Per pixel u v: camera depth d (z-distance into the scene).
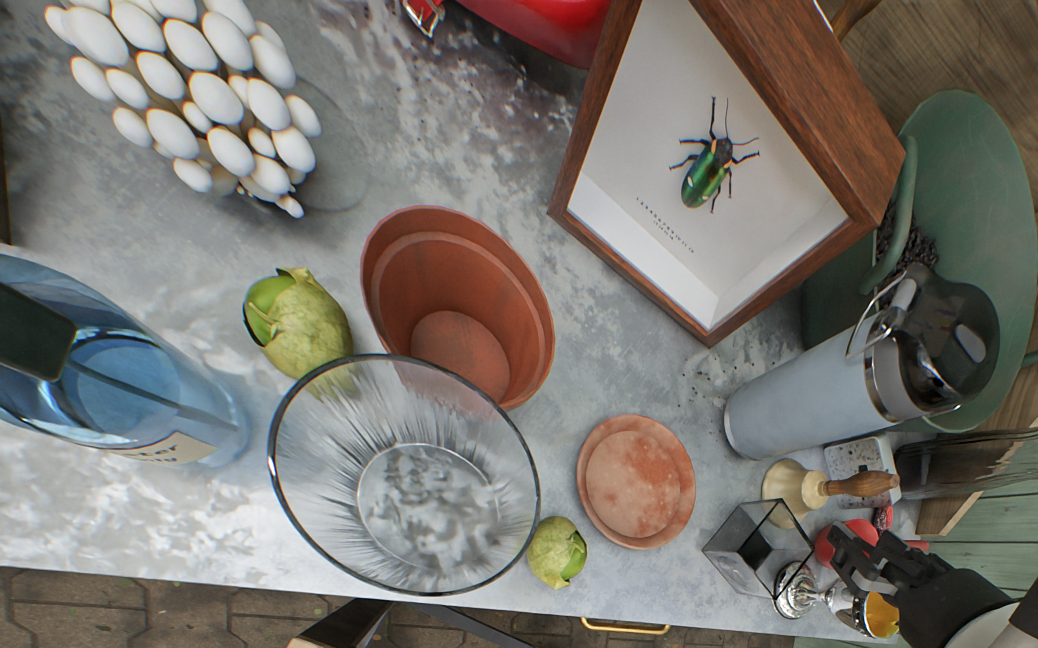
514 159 0.348
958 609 0.312
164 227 0.269
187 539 0.301
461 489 0.376
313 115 0.254
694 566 0.507
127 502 0.284
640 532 0.459
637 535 0.458
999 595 0.311
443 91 0.319
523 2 0.286
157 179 0.264
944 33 0.412
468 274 0.310
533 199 0.359
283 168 0.272
